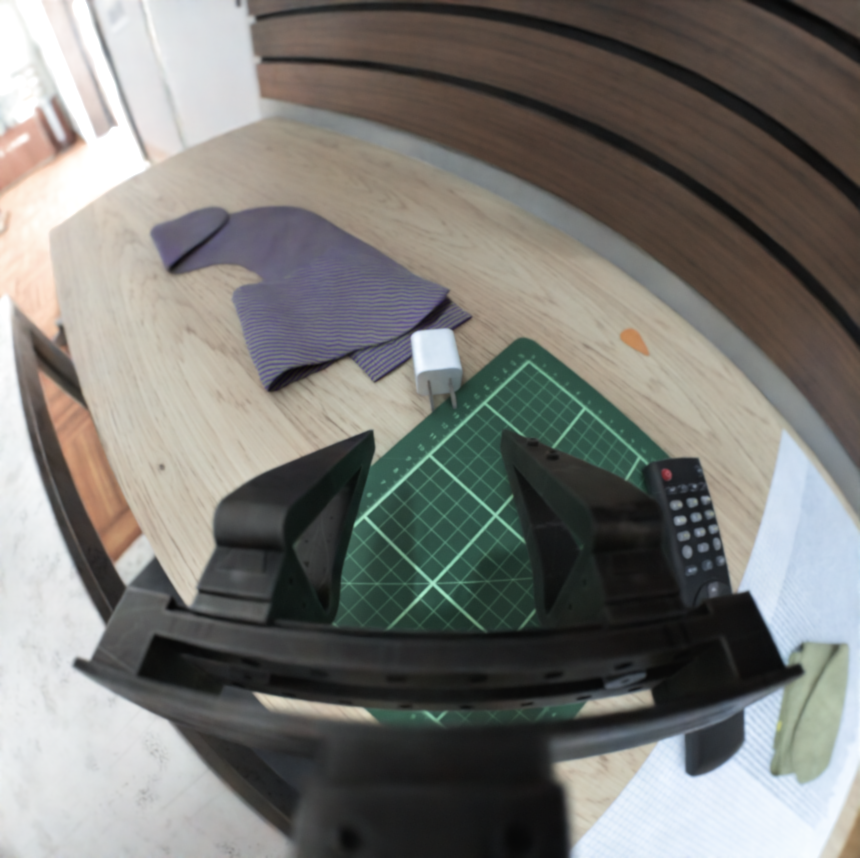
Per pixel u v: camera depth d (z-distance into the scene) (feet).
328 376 0.718
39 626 0.457
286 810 0.461
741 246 0.610
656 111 0.524
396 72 0.890
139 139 3.601
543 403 0.724
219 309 0.780
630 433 0.715
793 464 0.747
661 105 0.504
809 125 0.292
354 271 0.774
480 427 0.688
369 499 0.614
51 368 1.195
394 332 0.757
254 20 0.934
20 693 0.381
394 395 0.711
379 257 0.876
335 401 0.695
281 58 1.071
